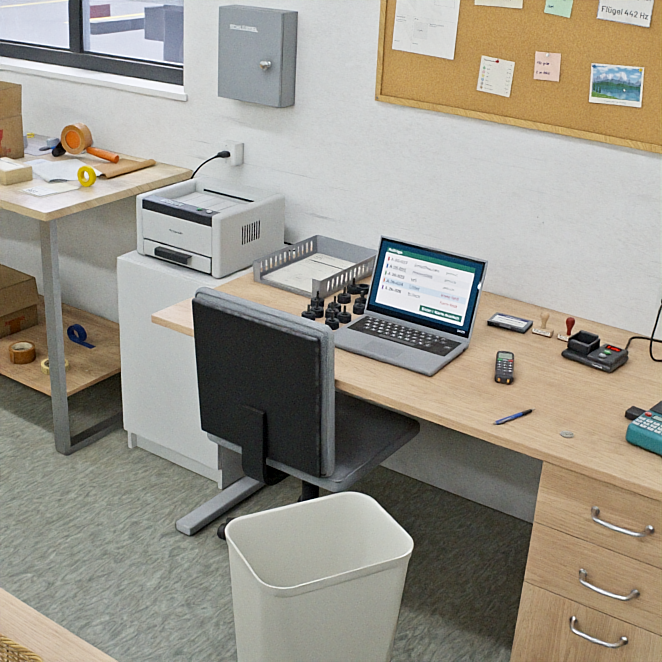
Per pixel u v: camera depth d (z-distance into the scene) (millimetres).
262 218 3238
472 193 3031
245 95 3298
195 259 3164
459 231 3098
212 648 2658
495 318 2867
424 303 2761
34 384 3533
